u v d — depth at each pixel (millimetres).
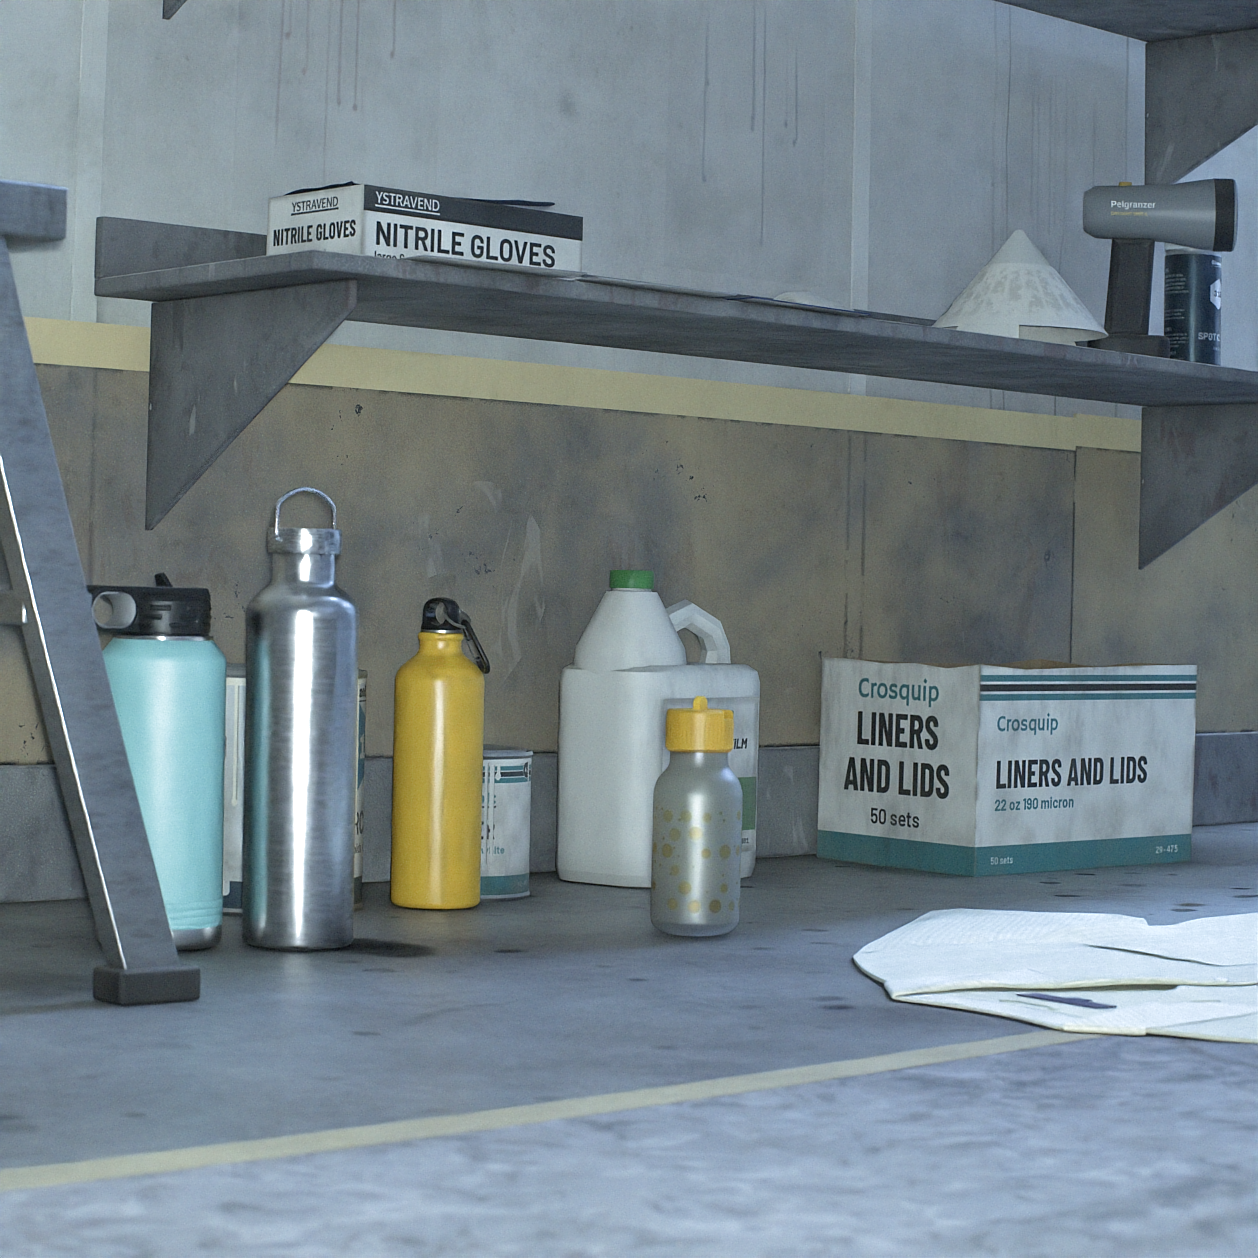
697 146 2711
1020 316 2609
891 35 2899
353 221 2215
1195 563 3274
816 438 2827
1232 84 3081
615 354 2645
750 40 2758
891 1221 1145
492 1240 1096
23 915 2130
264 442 2369
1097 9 3006
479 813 2276
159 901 1713
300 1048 1555
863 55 2865
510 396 2552
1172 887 2563
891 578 2909
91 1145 1258
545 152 2579
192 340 2228
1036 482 3067
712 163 2726
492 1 2532
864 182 2869
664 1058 1556
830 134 2838
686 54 2699
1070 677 2712
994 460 3018
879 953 2005
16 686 2209
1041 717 2687
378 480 2452
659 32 2674
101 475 2259
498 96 2539
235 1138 1290
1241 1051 1599
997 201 3020
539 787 2574
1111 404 3163
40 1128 1293
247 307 2172
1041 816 2691
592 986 1840
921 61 2932
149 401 2272
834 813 2786
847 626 2865
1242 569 3340
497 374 2541
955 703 2657
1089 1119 1381
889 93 2898
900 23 2908
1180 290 3042
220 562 2341
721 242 2736
